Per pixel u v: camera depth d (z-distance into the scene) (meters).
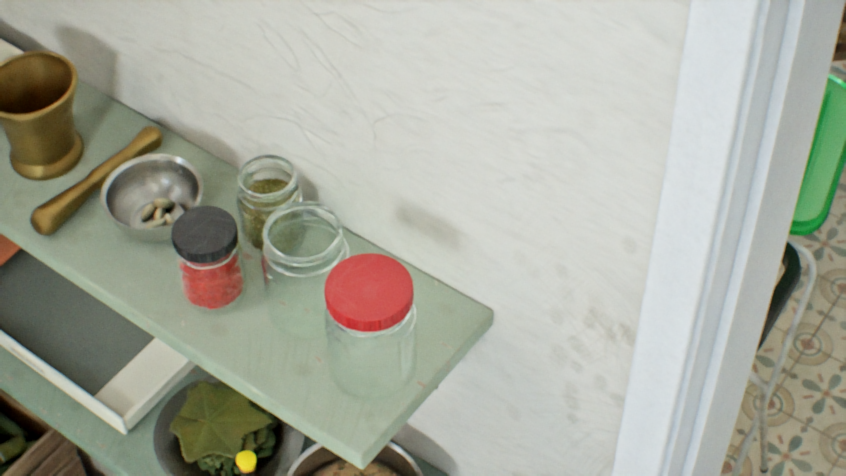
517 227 1.356
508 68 1.222
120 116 1.659
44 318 1.894
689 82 1.082
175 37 1.515
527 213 1.333
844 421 3.085
